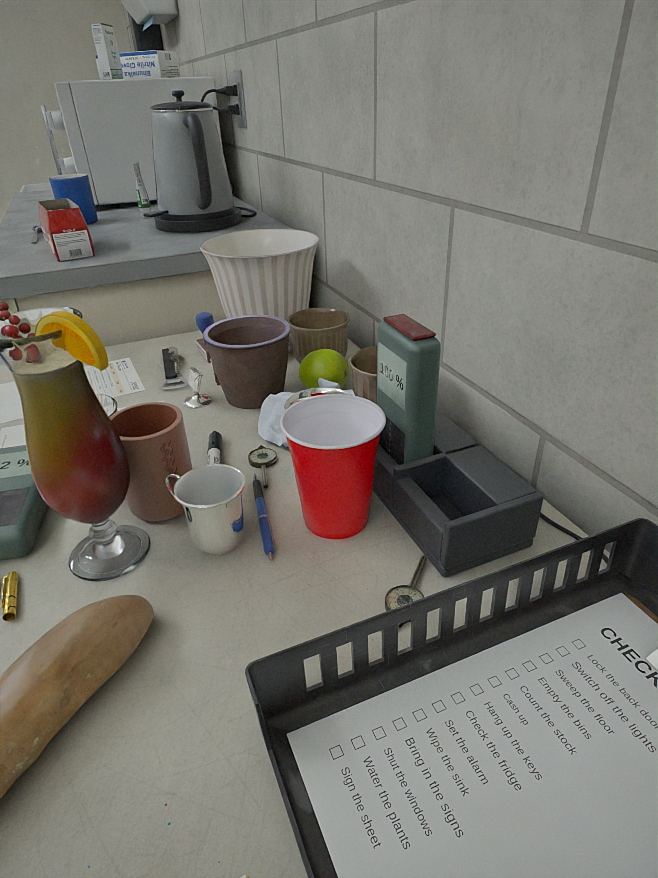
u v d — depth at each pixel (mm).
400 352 510
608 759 352
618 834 317
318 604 477
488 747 361
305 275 872
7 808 348
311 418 551
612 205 452
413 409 522
